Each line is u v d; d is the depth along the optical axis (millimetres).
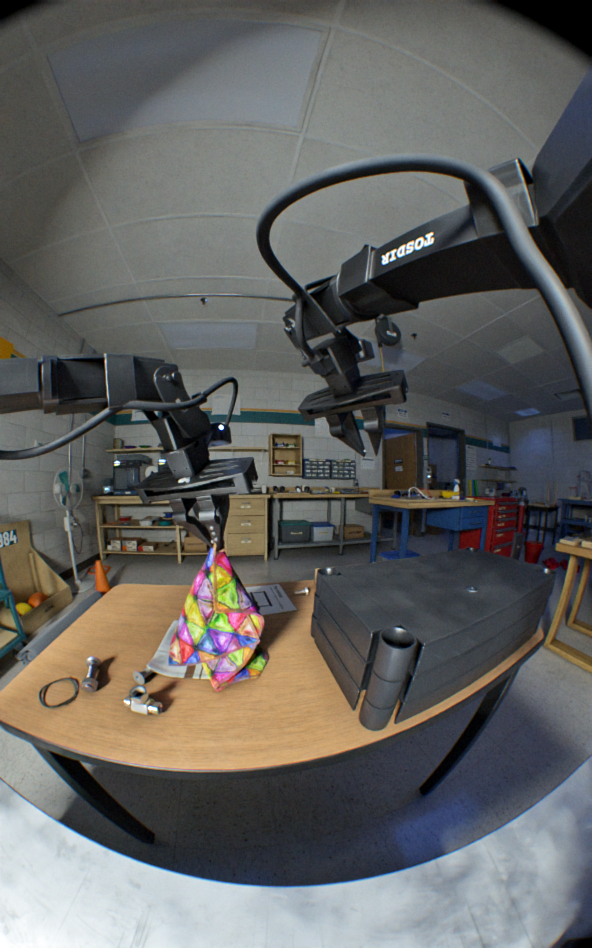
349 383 246
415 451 3963
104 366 143
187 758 150
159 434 217
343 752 159
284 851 202
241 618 289
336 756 156
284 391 3386
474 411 3989
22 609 1009
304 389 3426
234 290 1633
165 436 212
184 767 138
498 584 254
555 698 371
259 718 213
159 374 173
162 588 573
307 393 3437
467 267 50
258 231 71
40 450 123
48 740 114
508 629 205
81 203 488
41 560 1458
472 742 267
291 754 162
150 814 276
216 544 287
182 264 1263
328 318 155
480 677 206
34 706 148
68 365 121
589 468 2169
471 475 4055
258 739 183
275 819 313
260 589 593
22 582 1283
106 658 284
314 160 458
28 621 991
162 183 546
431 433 6614
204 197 704
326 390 302
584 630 584
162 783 402
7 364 83
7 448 1199
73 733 138
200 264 1291
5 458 108
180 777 135
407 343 2247
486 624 190
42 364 102
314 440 3502
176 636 315
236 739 181
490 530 1794
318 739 179
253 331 2297
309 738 182
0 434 1108
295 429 3449
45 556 1642
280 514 3505
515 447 4103
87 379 135
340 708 221
